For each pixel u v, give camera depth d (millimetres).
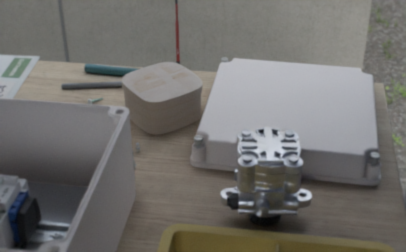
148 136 1002
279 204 777
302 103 996
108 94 1109
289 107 986
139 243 804
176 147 977
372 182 896
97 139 847
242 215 848
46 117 840
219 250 772
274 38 2627
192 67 2754
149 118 992
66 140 856
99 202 705
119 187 788
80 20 2708
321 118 960
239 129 936
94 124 835
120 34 2717
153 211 855
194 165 935
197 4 2594
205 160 935
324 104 994
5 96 1102
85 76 1163
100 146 853
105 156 728
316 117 963
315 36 2597
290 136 803
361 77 1064
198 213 851
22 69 1182
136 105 1005
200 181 908
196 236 767
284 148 784
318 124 947
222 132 930
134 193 872
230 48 2680
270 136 799
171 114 997
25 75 1165
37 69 1185
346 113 972
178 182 906
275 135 810
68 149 863
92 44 2762
